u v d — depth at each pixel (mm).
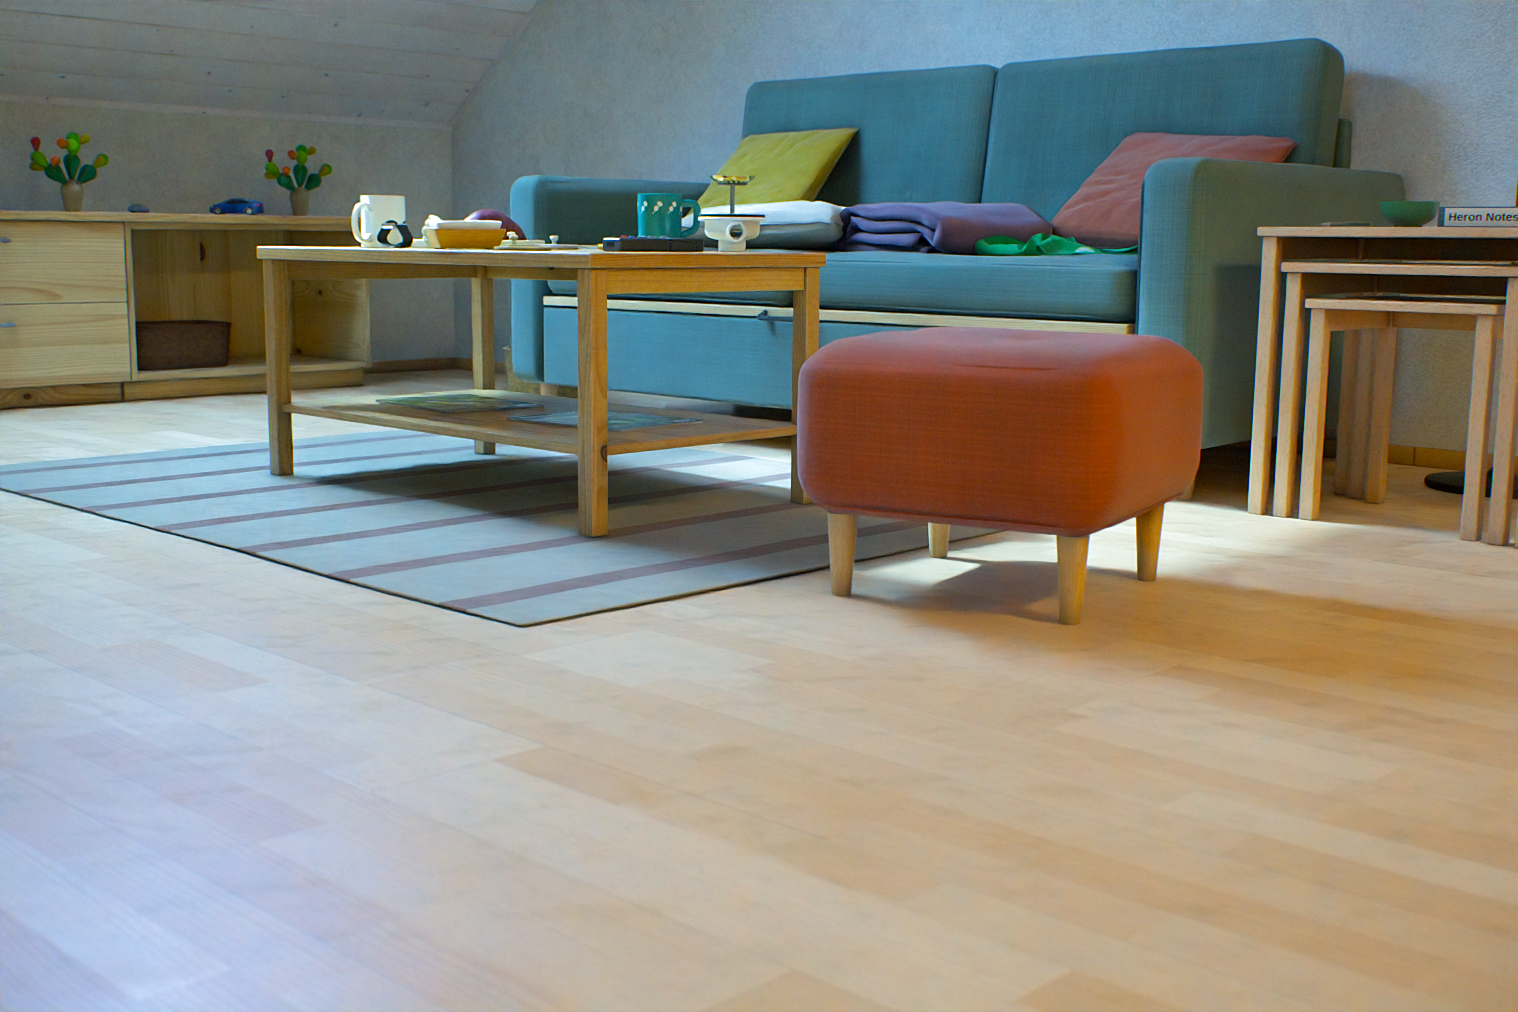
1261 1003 1053
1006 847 1320
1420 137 3553
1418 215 2903
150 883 1229
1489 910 1204
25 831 1333
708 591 2265
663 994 1057
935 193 4174
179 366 4890
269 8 4940
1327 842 1338
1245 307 3081
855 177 4363
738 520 2795
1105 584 2338
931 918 1180
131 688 1754
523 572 2347
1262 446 2930
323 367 5129
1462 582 2378
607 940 1137
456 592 2214
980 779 1486
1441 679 1845
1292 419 2894
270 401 3247
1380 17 3586
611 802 1415
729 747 1571
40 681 1777
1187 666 1890
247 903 1194
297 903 1195
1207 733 1632
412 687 1769
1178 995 1063
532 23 5524
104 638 1968
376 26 5222
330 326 5354
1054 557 2535
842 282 3536
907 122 4249
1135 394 2046
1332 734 1633
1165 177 2990
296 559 2422
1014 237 3527
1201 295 2989
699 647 1954
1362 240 3114
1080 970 1098
